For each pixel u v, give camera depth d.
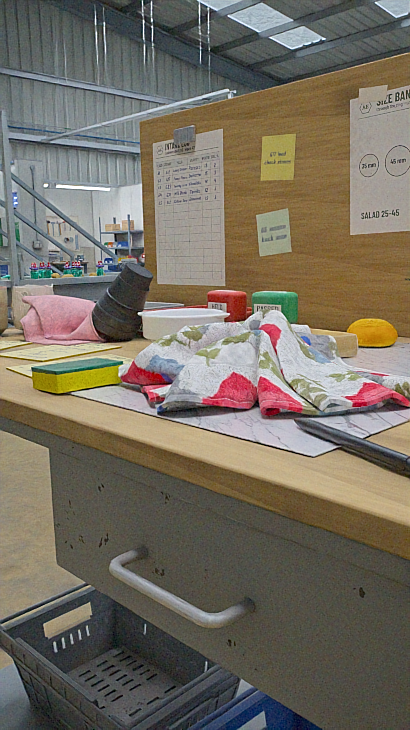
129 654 1.324
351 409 0.544
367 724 0.397
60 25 13.166
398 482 0.386
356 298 1.067
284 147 1.128
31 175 9.370
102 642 1.331
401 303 1.010
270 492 0.398
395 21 13.808
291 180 1.128
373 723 0.393
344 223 1.063
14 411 0.631
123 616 1.358
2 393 0.661
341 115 1.039
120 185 13.328
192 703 1.003
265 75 17.455
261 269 1.206
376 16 13.632
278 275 1.179
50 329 1.062
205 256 1.307
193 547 0.495
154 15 14.244
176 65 15.315
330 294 1.103
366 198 1.027
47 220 13.350
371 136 1.006
